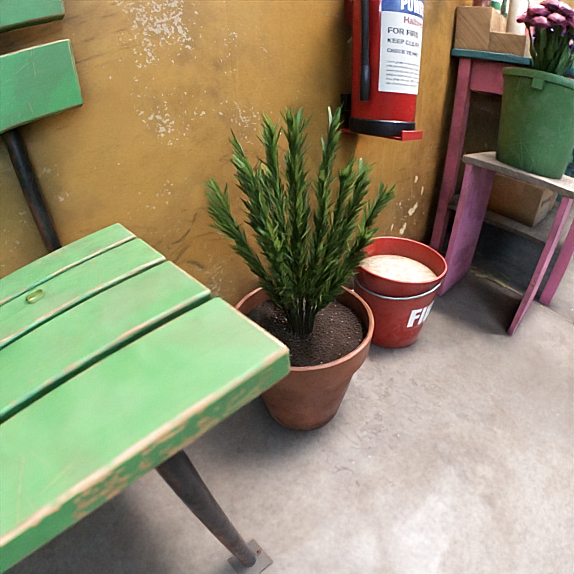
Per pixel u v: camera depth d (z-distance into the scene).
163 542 0.511
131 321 0.233
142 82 0.355
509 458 0.598
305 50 0.484
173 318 0.245
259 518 0.548
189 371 0.193
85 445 0.155
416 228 1.164
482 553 0.471
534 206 0.922
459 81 0.793
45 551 0.474
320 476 0.605
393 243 0.849
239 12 0.367
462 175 1.224
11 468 0.142
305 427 0.664
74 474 0.142
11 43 0.207
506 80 0.549
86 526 0.521
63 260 0.332
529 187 0.901
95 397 0.179
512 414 0.677
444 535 0.504
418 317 0.769
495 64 0.684
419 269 0.803
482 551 0.473
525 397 0.709
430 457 0.619
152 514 0.549
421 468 0.603
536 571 0.429
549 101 0.486
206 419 0.182
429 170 1.017
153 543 0.509
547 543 0.460
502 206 1.019
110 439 0.158
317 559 0.493
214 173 0.528
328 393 0.562
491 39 0.629
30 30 0.213
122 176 0.421
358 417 0.699
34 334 0.229
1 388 0.186
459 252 0.950
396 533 0.516
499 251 1.285
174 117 0.421
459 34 0.682
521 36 0.563
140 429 0.163
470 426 0.664
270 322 0.606
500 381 0.751
